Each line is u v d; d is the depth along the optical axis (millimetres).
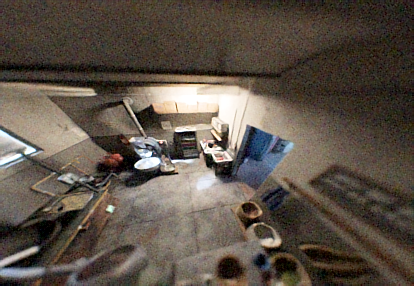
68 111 2411
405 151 520
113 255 1095
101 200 1968
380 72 541
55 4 333
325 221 928
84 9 353
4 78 1273
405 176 533
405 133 511
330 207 871
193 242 1726
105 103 2438
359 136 649
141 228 1911
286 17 369
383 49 521
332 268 891
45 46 561
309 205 1036
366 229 700
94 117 2606
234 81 593
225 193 2580
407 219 545
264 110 1348
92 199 1861
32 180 1732
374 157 612
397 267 600
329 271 935
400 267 590
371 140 610
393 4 204
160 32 487
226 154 2910
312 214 1025
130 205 2311
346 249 825
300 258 1274
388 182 584
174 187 2756
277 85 1105
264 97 1305
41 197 1792
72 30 463
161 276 752
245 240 1715
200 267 990
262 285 895
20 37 495
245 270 899
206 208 2242
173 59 733
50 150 2035
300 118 954
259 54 721
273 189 1400
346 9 216
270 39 557
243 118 1854
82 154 2621
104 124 2773
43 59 659
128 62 737
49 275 818
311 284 1198
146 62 749
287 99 1033
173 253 1608
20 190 1595
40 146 1909
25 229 1404
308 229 1097
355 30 456
